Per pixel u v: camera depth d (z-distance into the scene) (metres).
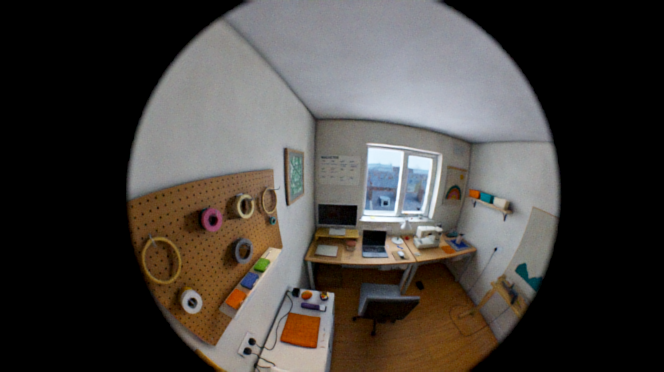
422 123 1.281
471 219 1.466
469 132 1.062
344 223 1.688
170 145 0.125
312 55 0.415
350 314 1.206
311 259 1.311
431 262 2.007
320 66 0.516
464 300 1.013
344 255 1.416
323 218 1.677
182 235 0.168
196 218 0.227
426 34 0.186
